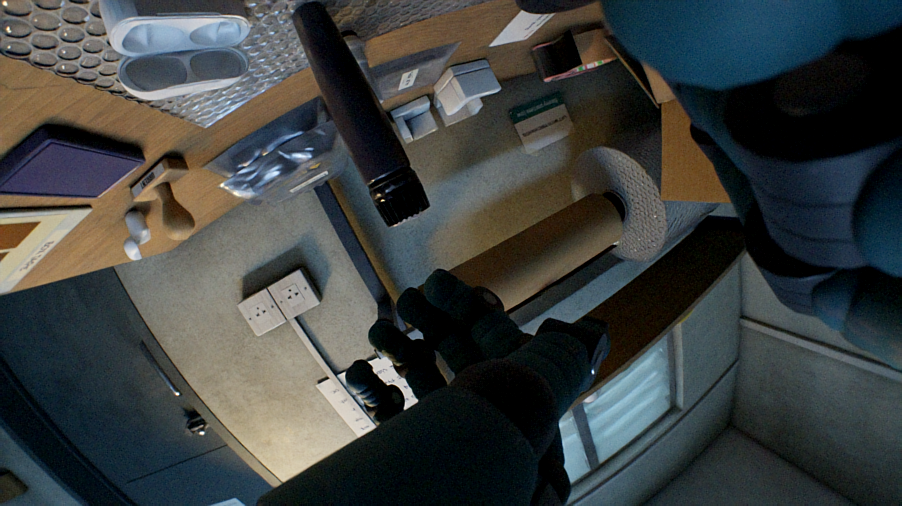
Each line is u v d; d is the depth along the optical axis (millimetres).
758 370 963
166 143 182
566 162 659
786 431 844
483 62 381
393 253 609
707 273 556
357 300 609
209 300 536
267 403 600
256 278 554
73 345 531
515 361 51
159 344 517
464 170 611
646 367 957
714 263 568
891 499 414
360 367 108
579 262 453
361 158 156
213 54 101
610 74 648
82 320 533
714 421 1141
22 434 432
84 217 176
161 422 635
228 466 704
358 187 571
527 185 647
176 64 89
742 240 569
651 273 683
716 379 1039
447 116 522
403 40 240
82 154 111
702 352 951
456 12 222
